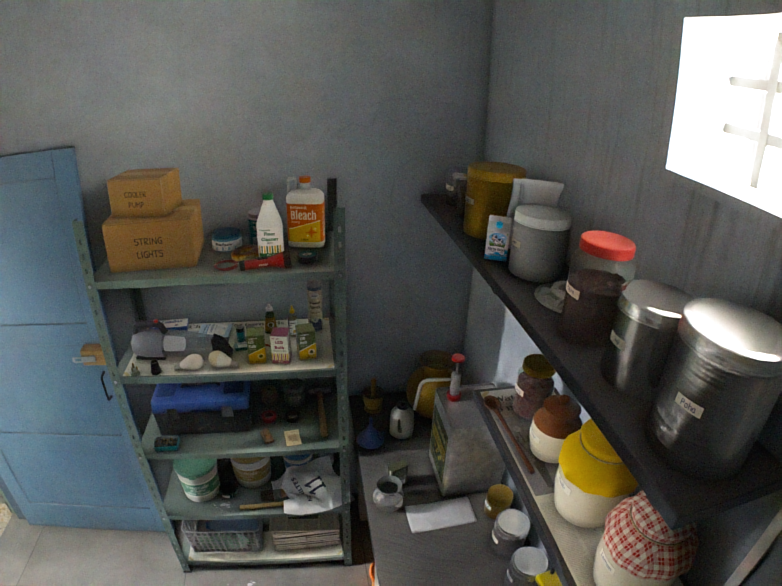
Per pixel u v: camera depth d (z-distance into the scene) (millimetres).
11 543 2066
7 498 2141
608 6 959
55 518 2188
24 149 1564
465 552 1487
